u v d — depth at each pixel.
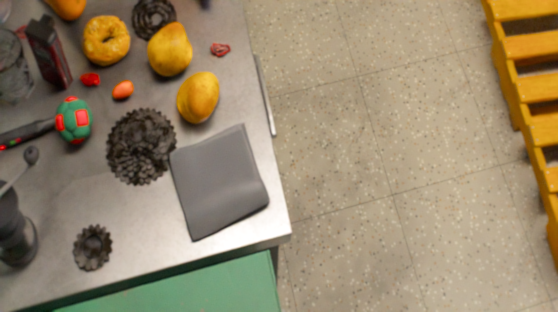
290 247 2.061
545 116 2.278
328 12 2.462
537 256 2.076
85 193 1.131
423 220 2.115
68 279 1.066
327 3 2.480
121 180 1.141
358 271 2.035
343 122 2.261
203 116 1.158
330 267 2.038
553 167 2.084
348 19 2.451
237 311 1.034
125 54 1.257
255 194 1.114
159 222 1.113
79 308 1.028
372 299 1.999
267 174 1.158
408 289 2.016
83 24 1.284
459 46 2.415
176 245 1.097
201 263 1.103
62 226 1.104
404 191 2.157
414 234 2.094
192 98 1.146
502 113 2.298
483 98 2.322
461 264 2.056
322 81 2.330
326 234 2.084
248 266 1.066
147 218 1.116
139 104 1.211
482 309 1.997
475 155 2.223
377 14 2.466
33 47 1.152
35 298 1.051
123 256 1.086
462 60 2.389
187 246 1.097
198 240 1.102
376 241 2.079
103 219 1.112
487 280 2.037
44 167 1.150
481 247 2.083
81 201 1.125
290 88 2.313
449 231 2.102
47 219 1.109
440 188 2.166
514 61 2.373
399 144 2.232
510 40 2.292
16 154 1.159
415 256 2.062
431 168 2.197
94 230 1.097
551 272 2.055
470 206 2.142
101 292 1.079
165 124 1.186
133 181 1.141
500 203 2.150
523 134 2.193
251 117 1.207
